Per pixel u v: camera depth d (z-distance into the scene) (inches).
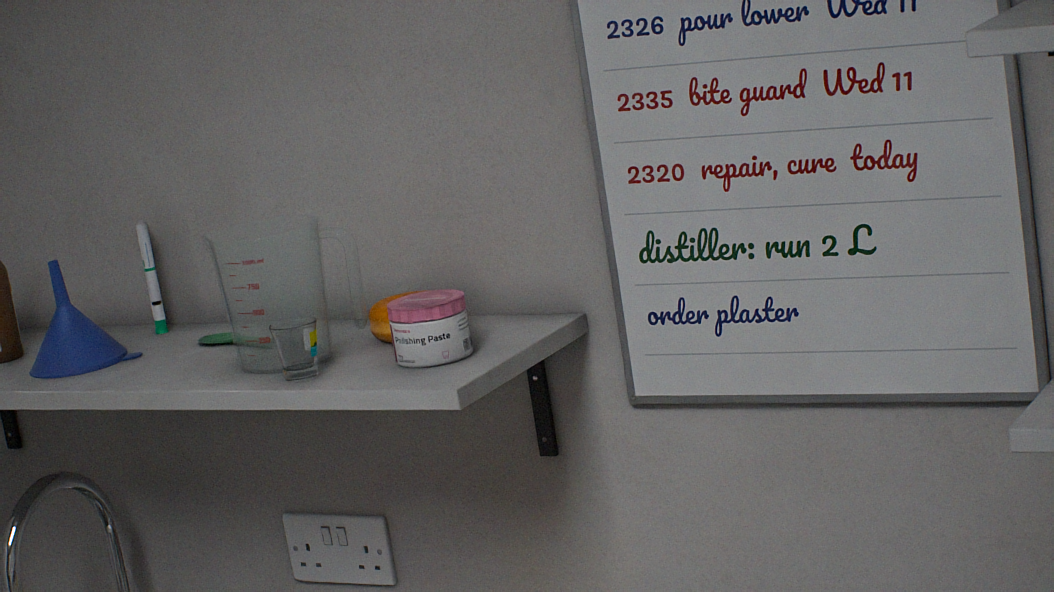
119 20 99.35
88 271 104.24
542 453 93.90
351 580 100.94
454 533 97.74
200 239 100.37
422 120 92.83
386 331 90.66
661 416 90.97
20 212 105.41
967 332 82.90
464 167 92.44
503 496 95.92
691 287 88.19
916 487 86.14
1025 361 82.05
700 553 91.80
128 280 103.15
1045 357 81.68
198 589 106.20
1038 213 80.74
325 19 93.87
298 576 102.44
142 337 100.38
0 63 103.56
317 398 85.51
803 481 88.54
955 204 81.79
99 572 109.21
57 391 92.28
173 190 100.39
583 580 95.04
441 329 85.81
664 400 90.20
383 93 93.43
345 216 96.07
